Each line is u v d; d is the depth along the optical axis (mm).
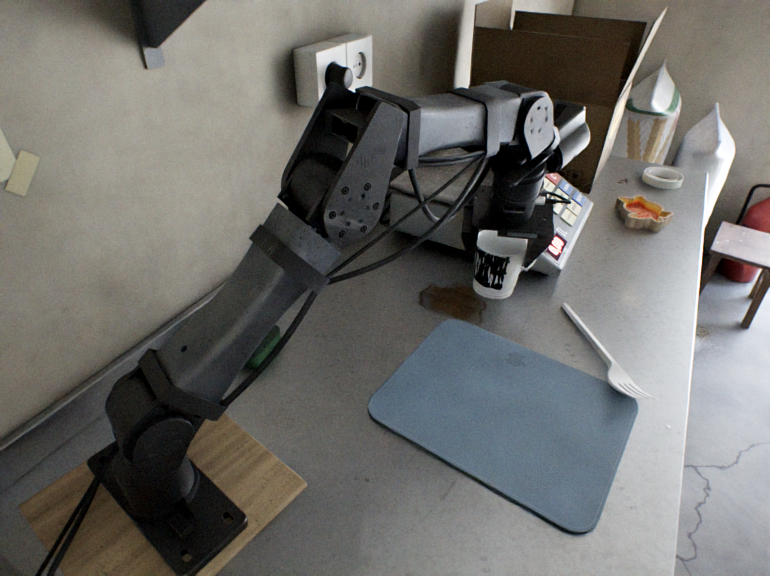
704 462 1553
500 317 775
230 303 448
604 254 927
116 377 614
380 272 868
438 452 571
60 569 459
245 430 597
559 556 484
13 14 420
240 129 688
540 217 689
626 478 553
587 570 474
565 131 610
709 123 1965
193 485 509
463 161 500
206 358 429
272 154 762
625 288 841
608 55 960
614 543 495
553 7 1950
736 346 1984
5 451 518
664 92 1878
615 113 1058
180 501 507
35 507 505
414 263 892
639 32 1141
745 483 1497
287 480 534
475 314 780
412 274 865
